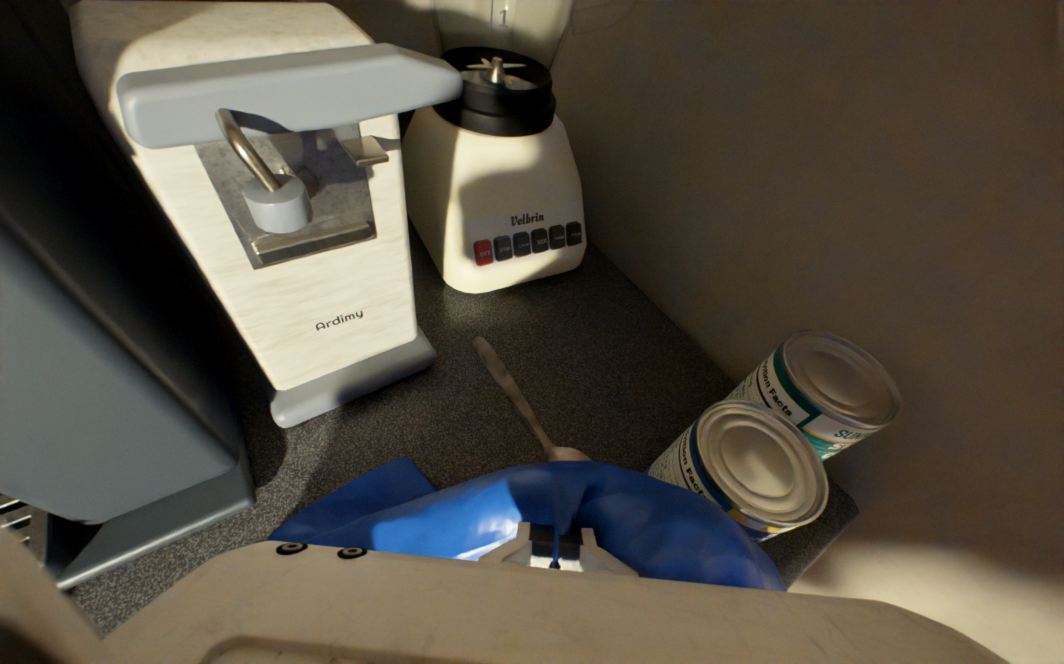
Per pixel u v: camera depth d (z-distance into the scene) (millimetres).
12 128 143
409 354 328
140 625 86
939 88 230
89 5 166
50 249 137
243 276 215
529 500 172
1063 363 225
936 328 266
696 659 86
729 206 358
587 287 447
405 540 191
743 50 308
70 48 237
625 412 352
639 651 87
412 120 394
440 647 85
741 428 242
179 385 203
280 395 290
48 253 135
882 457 320
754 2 292
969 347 255
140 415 189
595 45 423
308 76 152
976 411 263
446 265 387
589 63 437
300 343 270
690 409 364
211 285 211
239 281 216
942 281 256
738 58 312
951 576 306
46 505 199
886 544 339
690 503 154
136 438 198
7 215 123
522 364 368
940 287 258
